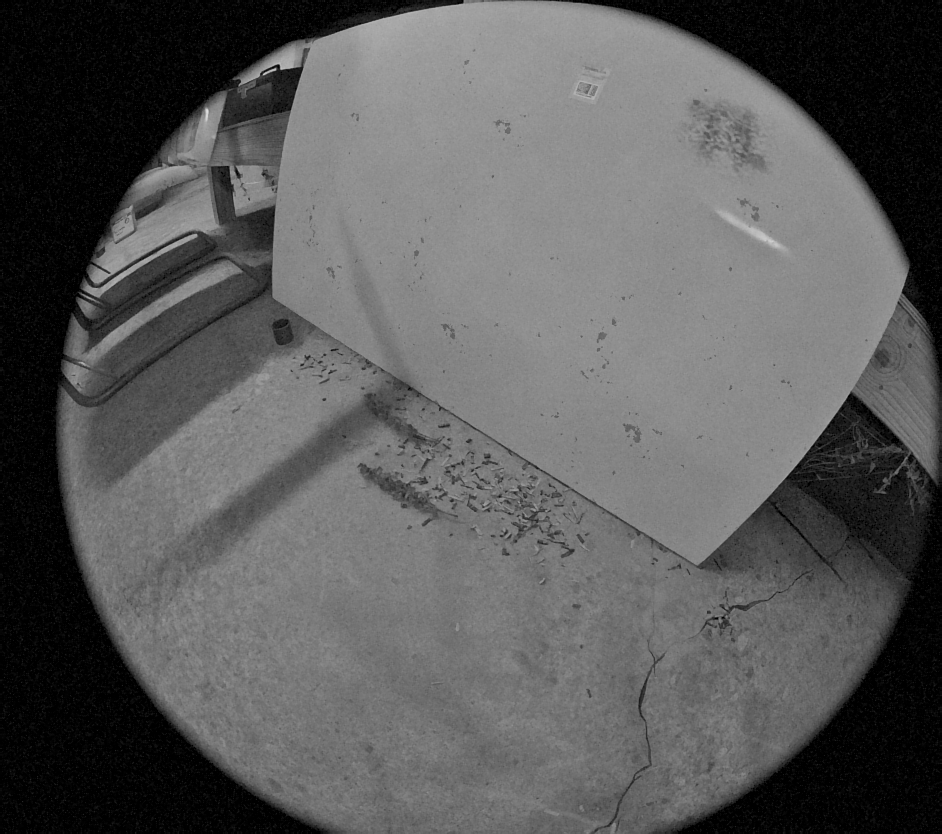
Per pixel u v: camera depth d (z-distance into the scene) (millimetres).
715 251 310
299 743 266
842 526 562
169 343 605
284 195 600
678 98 244
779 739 289
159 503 407
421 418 596
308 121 483
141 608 299
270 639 340
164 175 386
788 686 350
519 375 505
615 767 293
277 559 407
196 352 624
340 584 405
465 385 564
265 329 696
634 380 422
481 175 399
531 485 539
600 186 339
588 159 330
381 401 607
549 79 295
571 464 523
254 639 334
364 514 472
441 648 376
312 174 537
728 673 374
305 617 369
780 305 295
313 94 446
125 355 588
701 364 370
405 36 322
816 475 649
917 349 220
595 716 338
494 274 456
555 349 459
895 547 532
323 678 326
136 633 272
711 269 321
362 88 402
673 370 391
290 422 550
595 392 456
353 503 480
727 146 248
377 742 290
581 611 427
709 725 324
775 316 303
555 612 423
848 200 196
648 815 240
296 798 212
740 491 401
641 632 413
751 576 477
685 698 353
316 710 299
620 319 399
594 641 402
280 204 618
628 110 279
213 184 975
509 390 525
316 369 636
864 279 224
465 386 565
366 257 557
